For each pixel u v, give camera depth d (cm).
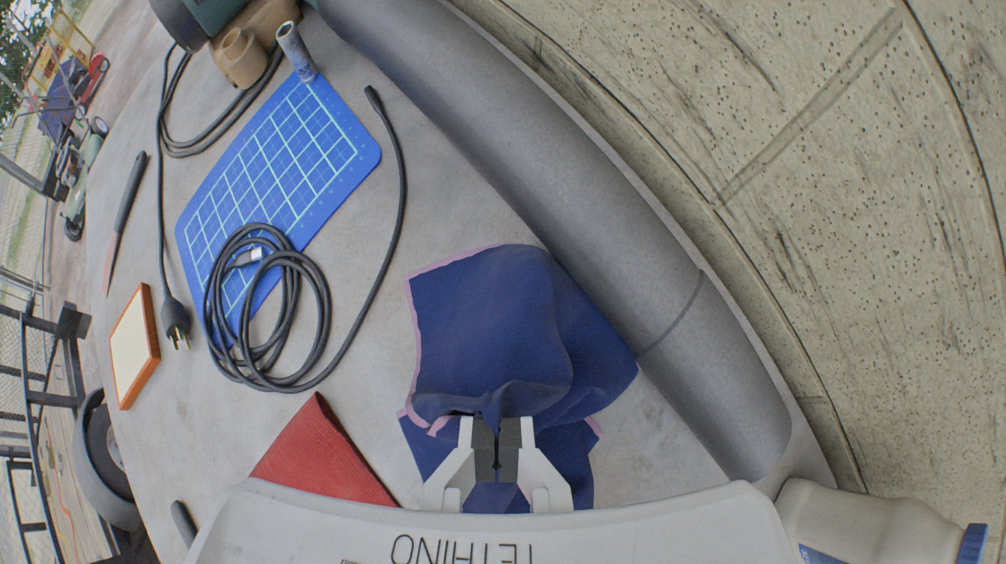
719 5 13.1
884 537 8.6
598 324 25.1
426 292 25.9
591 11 21.0
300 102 29.8
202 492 22.6
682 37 16.6
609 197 18.6
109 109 141.5
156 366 24.8
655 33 18.1
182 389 24.5
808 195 14.7
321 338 24.8
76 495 50.9
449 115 21.9
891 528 8.3
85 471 48.9
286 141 28.8
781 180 16.2
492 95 20.1
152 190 29.3
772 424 15.9
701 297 17.3
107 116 140.0
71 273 113.3
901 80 5.7
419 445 21.5
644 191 27.4
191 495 22.4
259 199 27.7
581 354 23.8
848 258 13.6
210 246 27.0
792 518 18.4
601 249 18.8
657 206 27.2
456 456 11.8
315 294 25.4
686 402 18.3
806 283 18.0
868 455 16.5
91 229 29.0
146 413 23.9
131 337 24.0
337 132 28.8
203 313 24.6
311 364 24.2
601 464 23.3
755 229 20.4
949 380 6.7
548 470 11.2
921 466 9.8
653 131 24.1
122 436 23.1
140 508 21.5
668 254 18.0
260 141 29.0
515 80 20.3
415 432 21.7
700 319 17.1
